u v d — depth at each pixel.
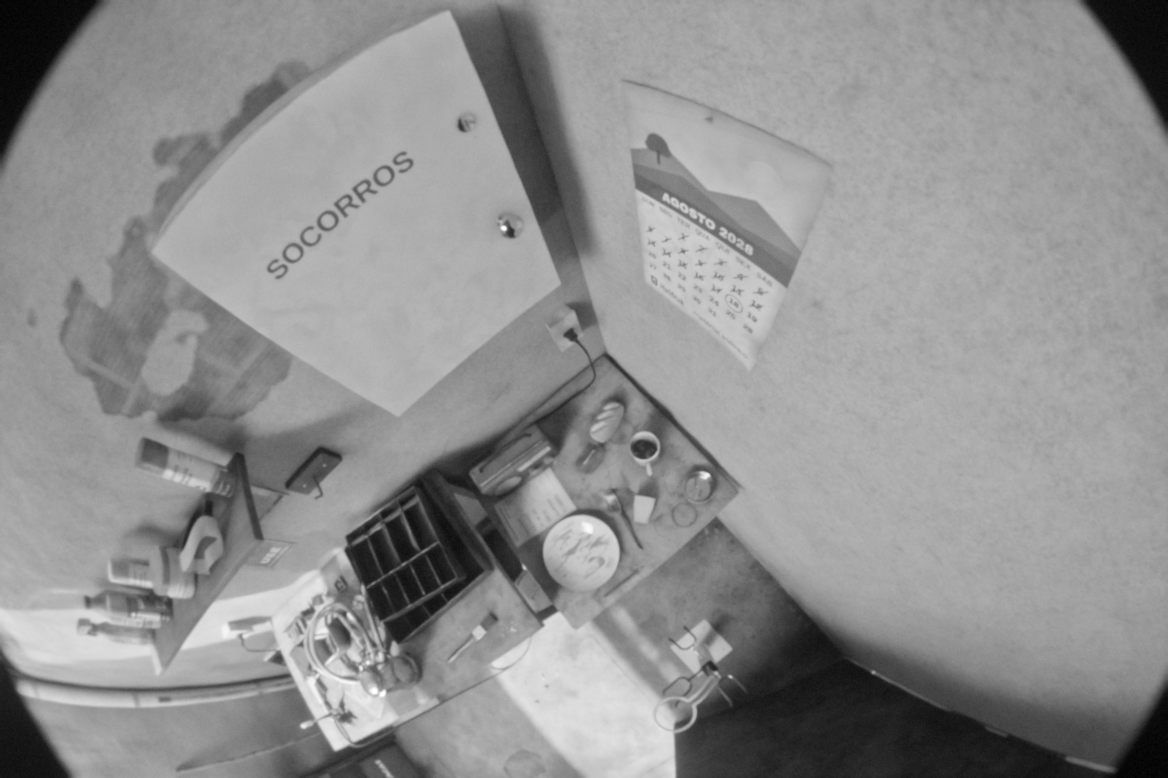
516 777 1.299
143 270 0.234
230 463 0.517
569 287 0.879
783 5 0.132
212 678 0.887
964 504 0.287
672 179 0.378
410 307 0.457
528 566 1.015
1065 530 0.151
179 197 0.224
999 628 0.279
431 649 0.853
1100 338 0.085
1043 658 0.185
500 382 0.978
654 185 0.413
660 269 0.560
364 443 0.781
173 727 0.530
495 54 0.370
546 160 0.573
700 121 0.279
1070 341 0.111
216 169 0.180
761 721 1.073
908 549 0.439
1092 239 0.065
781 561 1.184
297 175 0.244
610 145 0.419
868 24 0.104
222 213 0.210
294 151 0.225
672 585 1.571
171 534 0.472
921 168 0.154
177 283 0.288
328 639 0.884
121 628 0.315
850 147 0.190
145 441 0.320
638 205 0.474
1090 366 0.099
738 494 1.093
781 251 0.328
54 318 0.127
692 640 1.458
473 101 0.303
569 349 1.082
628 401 1.141
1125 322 0.060
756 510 1.040
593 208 0.591
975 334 0.192
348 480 0.824
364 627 0.831
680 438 1.073
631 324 0.861
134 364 0.282
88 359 0.205
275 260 0.285
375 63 0.211
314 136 0.228
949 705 0.521
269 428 0.559
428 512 0.898
